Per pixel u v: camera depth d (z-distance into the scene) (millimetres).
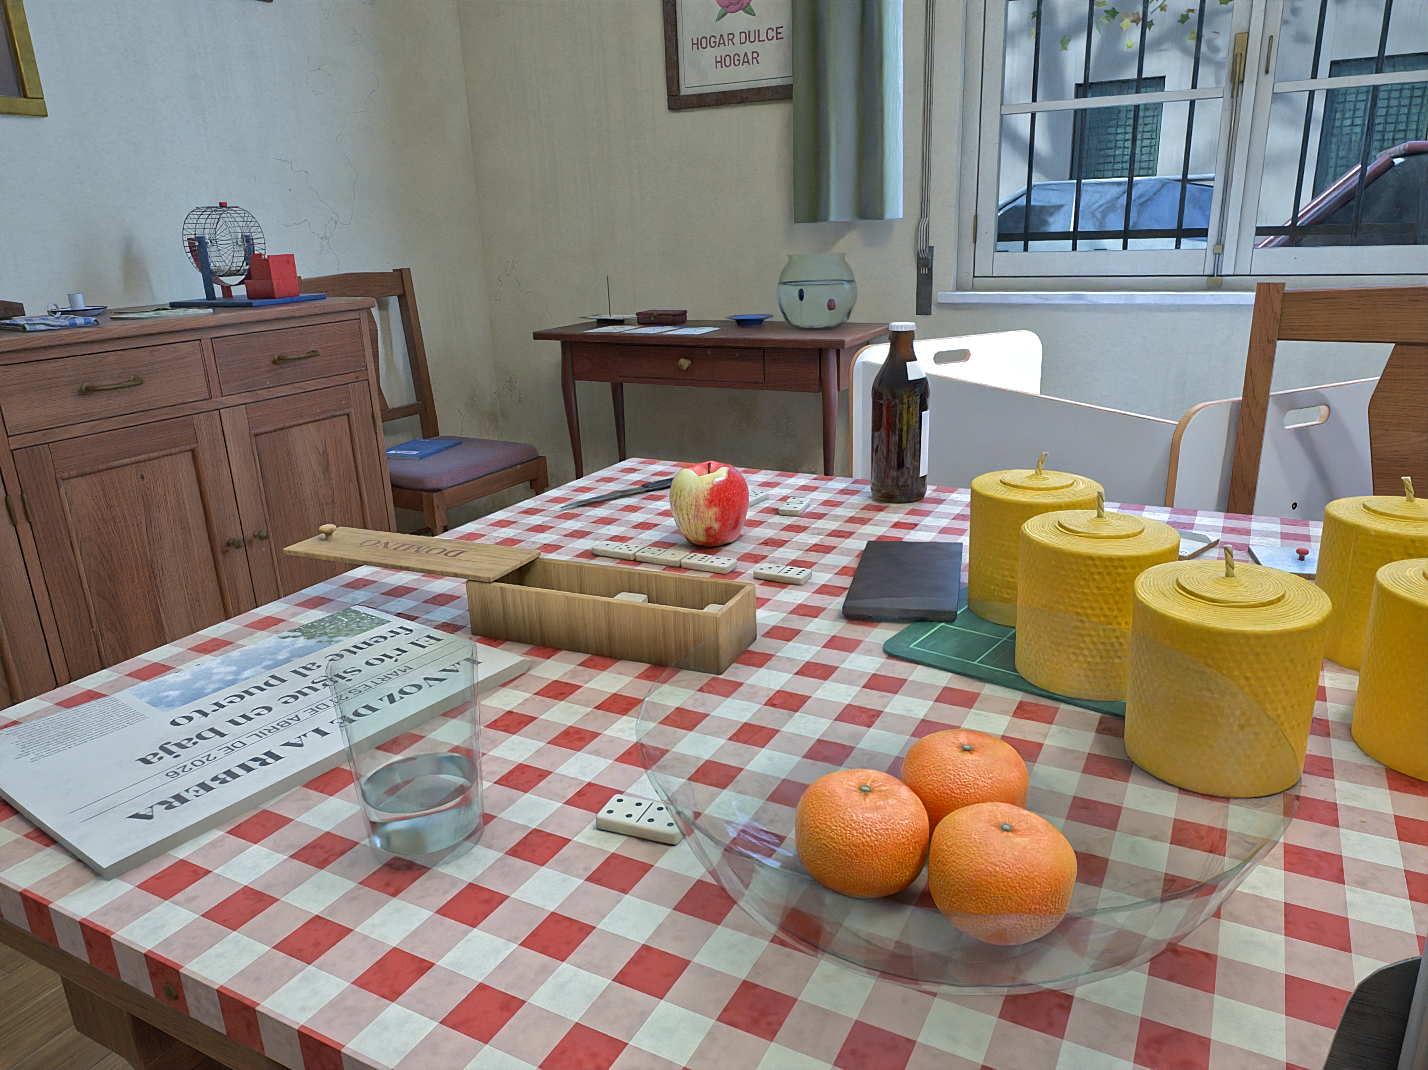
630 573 775
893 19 2398
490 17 3056
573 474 3417
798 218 2663
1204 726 522
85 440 1803
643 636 711
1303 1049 372
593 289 3163
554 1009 404
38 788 565
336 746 598
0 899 504
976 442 1796
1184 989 403
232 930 457
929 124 2531
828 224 2742
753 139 2773
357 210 2853
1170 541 618
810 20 2542
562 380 2875
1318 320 1295
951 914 419
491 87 3126
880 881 438
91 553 1843
